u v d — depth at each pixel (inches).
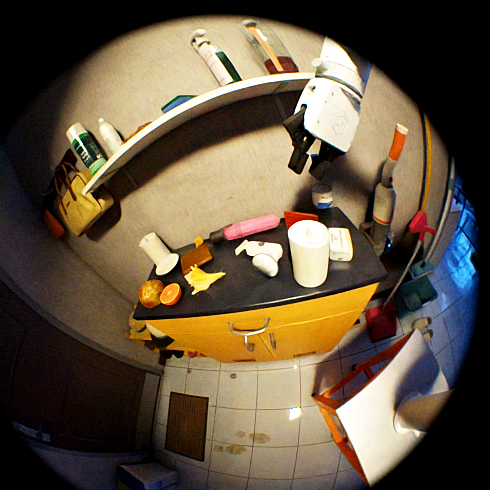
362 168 12.42
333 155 6.59
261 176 17.17
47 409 10.47
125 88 7.13
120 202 20.81
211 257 20.31
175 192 19.79
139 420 32.15
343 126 4.23
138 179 18.05
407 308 20.92
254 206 20.61
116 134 10.63
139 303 21.61
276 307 15.03
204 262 20.40
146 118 11.35
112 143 10.94
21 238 15.24
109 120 10.37
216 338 23.67
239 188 18.82
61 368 19.57
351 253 11.44
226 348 28.06
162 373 49.25
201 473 20.10
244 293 15.40
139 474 13.84
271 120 11.37
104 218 23.09
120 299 42.87
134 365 39.98
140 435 28.97
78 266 31.17
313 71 4.48
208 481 17.44
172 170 17.28
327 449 15.41
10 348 8.80
